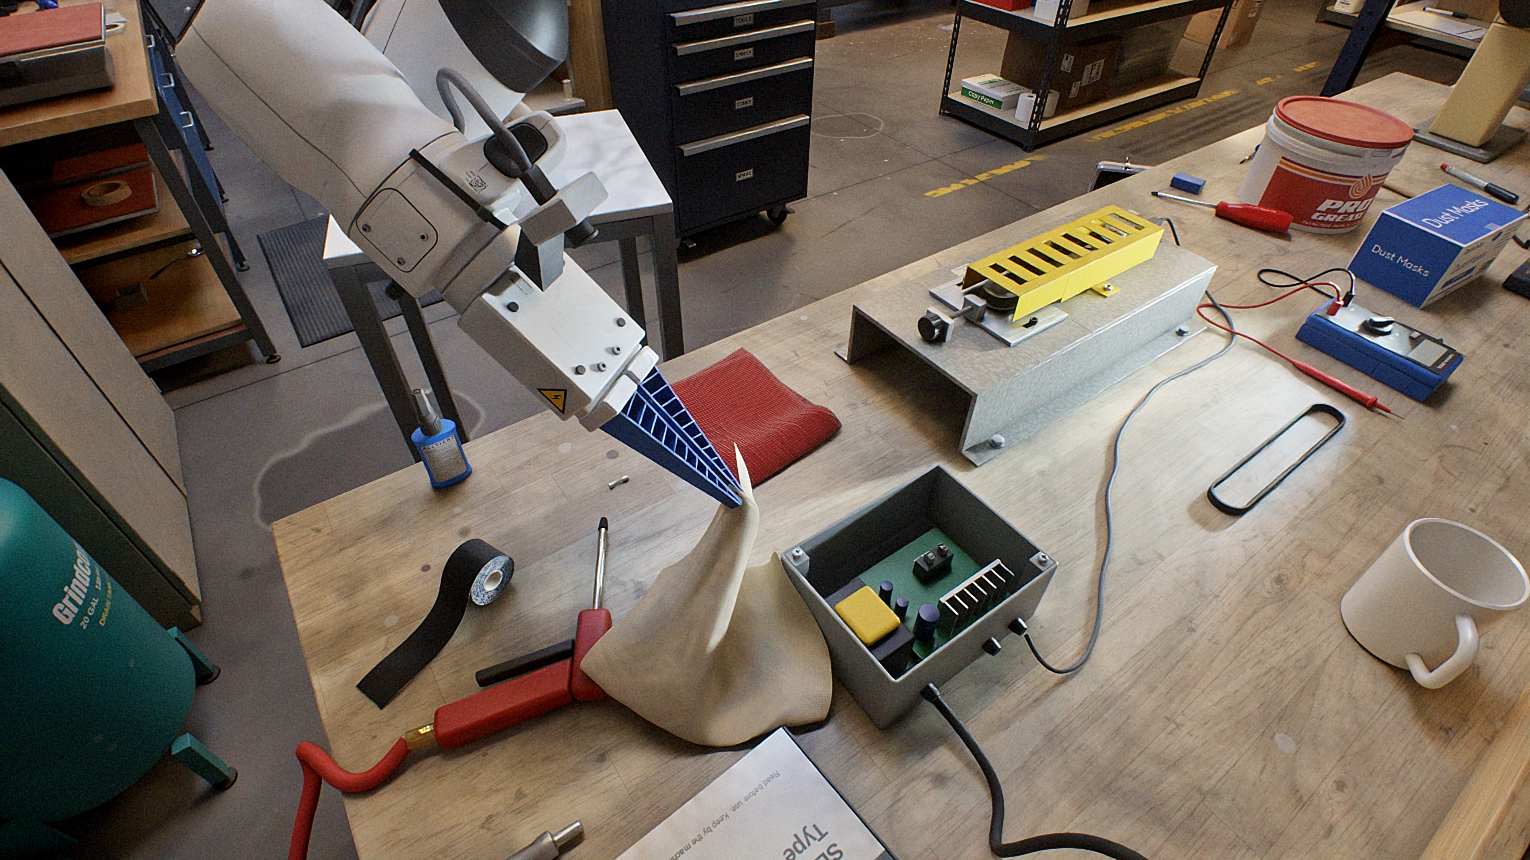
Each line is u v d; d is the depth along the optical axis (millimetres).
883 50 4672
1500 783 441
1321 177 1027
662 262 1071
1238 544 646
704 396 775
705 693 503
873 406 778
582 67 2612
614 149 1143
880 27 5066
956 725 502
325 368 2246
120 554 1385
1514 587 512
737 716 522
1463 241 872
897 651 515
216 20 340
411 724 520
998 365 702
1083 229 862
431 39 411
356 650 562
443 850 460
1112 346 797
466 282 400
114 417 1535
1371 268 962
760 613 589
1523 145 1363
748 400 772
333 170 369
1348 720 527
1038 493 689
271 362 2258
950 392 796
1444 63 4805
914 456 724
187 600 1536
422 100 429
